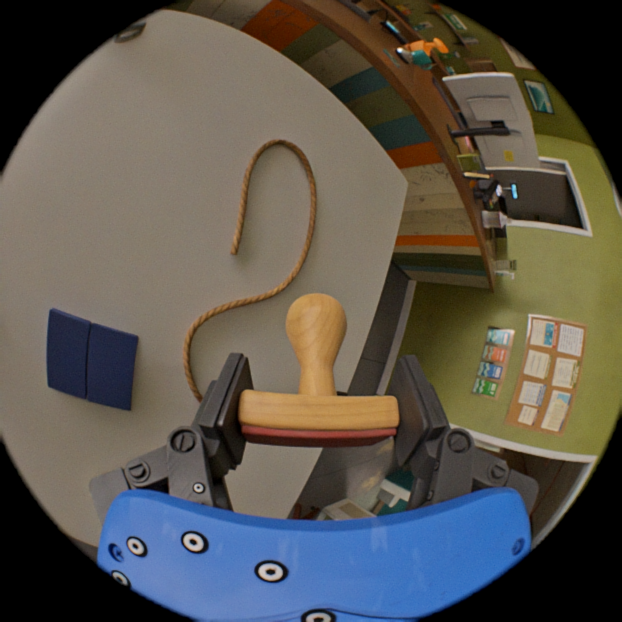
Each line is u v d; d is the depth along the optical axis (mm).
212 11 170
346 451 2068
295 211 397
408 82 453
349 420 80
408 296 2264
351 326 528
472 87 403
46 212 139
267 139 338
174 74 195
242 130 307
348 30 271
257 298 364
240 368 88
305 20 259
